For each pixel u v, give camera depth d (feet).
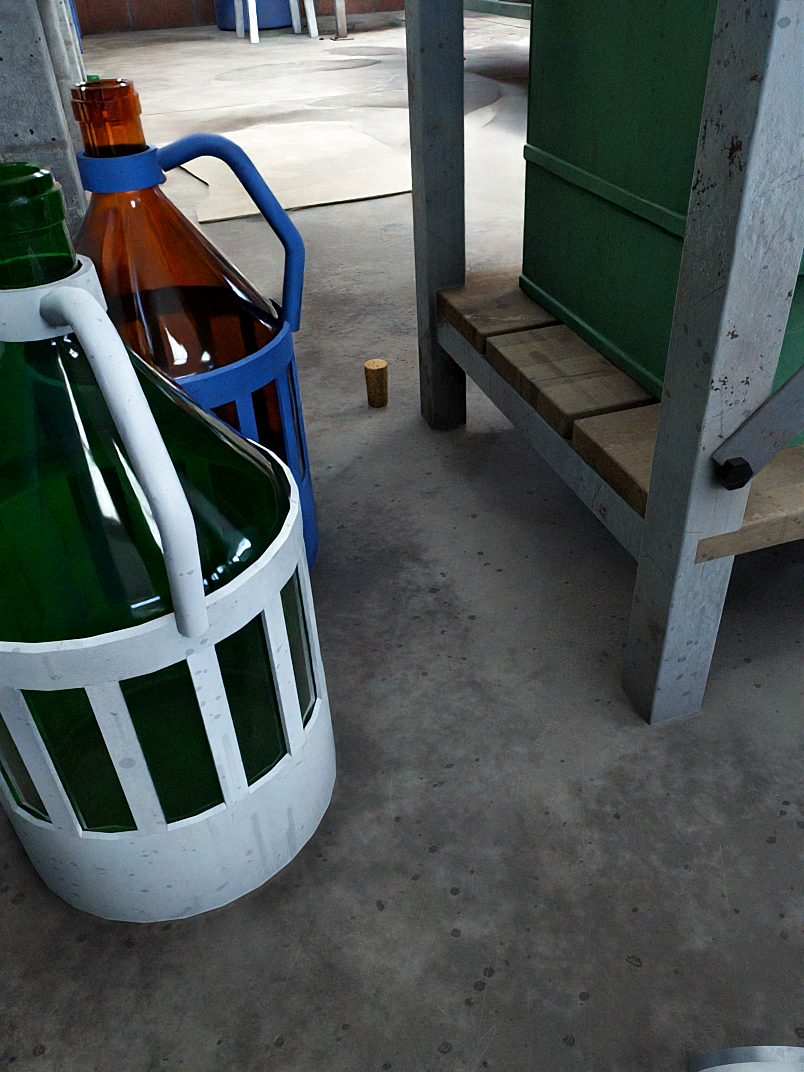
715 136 1.122
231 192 5.274
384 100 7.940
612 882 1.417
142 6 15.131
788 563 2.083
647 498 1.499
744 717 1.693
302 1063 1.212
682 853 1.455
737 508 1.414
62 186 3.521
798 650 1.838
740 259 1.147
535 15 2.022
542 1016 1.249
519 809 1.542
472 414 2.789
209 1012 1.275
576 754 1.637
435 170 2.264
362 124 7.014
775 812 1.512
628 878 1.422
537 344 2.101
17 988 1.318
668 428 1.382
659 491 1.451
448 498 2.387
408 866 1.458
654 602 1.552
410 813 1.545
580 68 1.874
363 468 2.541
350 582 2.100
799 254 1.173
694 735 1.662
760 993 1.262
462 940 1.348
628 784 1.575
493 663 1.848
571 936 1.345
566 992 1.275
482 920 1.373
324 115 7.437
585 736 1.672
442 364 2.590
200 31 14.672
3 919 1.412
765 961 1.299
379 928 1.370
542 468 2.495
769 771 1.585
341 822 1.536
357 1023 1.253
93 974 1.330
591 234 1.980
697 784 1.568
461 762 1.634
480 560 2.148
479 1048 1.217
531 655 1.863
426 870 1.450
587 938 1.341
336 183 5.345
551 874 1.434
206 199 5.158
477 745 1.666
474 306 2.333
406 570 2.129
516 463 2.524
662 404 1.384
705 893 1.394
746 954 1.309
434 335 2.528
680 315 1.283
